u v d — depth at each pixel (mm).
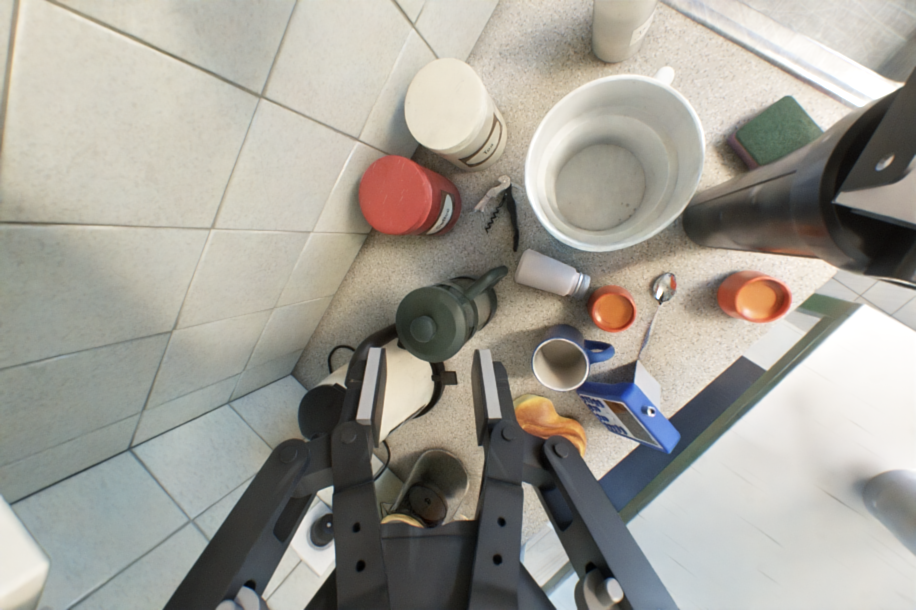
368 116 456
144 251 329
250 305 509
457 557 96
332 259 608
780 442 501
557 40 501
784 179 240
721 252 477
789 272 456
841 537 495
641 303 520
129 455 493
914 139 130
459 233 597
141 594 397
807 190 200
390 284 659
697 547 563
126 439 481
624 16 383
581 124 330
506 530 97
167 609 82
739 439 518
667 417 534
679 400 525
